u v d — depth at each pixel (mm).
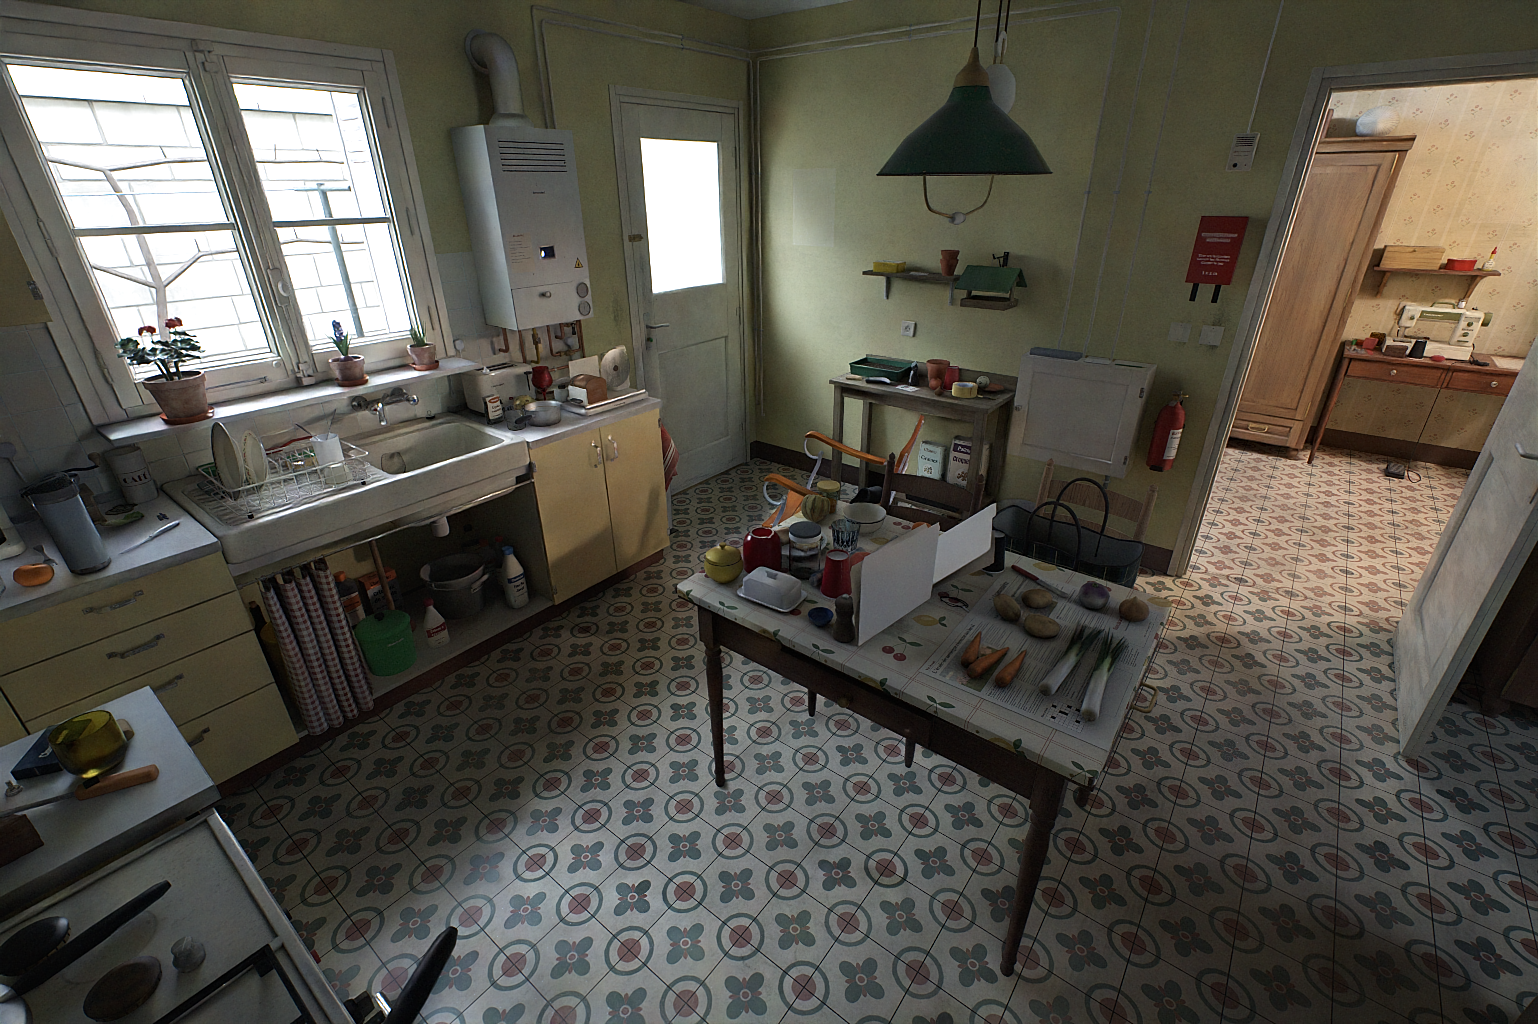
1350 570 3343
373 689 2384
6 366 1892
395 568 2928
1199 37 2574
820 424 4332
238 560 1938
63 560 1792
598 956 1698
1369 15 2289
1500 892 1831
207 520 1970
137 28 1908
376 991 1628
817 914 1791
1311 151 2523
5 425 1920
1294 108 2480
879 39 3294
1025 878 1487
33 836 977
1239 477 4398
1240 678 2625
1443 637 2253
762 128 3855
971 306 3237
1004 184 3173
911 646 1610
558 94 2943
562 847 1978
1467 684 2584
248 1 2085
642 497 3180
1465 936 1726
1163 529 3268
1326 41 2372
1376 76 2328
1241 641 2836
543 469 2701
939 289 3541
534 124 2894
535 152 2681
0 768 1123
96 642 1753
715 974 1657
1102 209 2964
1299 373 4444
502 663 2743
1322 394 4816
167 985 843
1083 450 3200
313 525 2069
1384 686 2578
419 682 2583
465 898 1839
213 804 2126
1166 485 3191
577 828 2037
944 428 3801
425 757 2295
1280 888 1847
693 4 3356
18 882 938
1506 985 1620
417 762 2275
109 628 1766
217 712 2015
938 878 1881
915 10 3150
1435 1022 1551
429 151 2599
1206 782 2173
